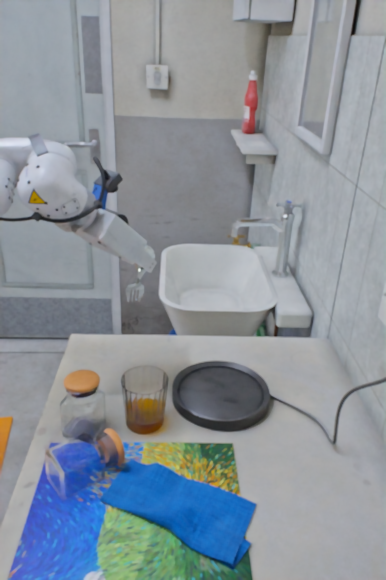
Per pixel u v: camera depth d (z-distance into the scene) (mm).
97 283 2560
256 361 1068
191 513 712
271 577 645
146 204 2328
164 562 654
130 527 697
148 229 2381
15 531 689
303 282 1388
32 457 807
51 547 667
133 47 2048
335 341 1117
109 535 685
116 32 2024
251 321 1299
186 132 2195
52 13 2041
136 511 706
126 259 856
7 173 781
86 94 2172
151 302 2552
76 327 2667
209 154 2238
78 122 2215
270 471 799
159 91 2121
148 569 645
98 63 2121
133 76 2093
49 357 2542
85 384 806
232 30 2034
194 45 2052
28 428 2087
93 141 2243
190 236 2403
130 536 685
